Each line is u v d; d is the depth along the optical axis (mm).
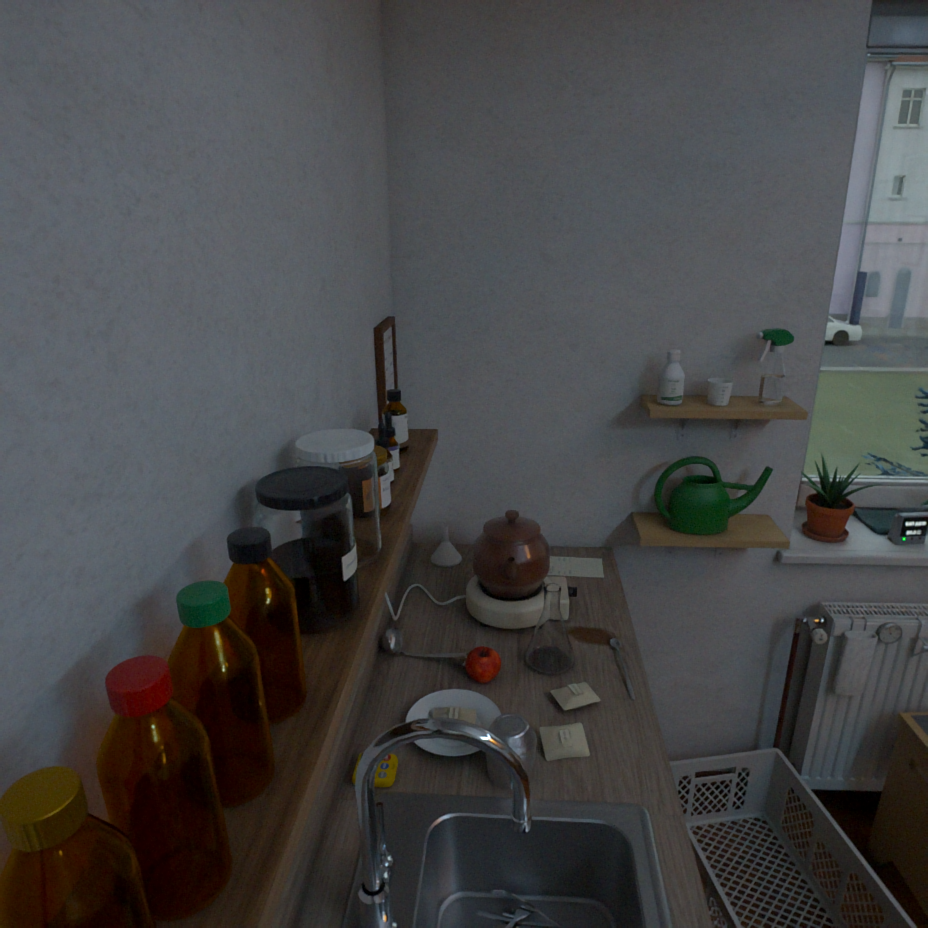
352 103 1331
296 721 669
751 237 1693
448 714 1281
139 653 599
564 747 1221
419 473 1292
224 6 744
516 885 1140
